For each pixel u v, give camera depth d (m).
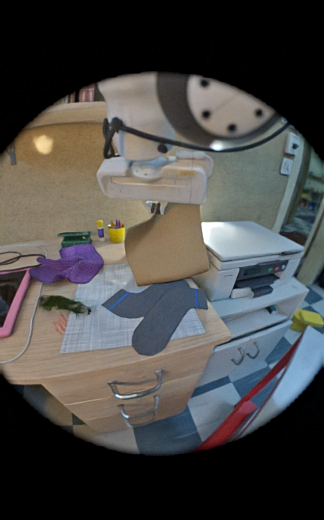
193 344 0.324
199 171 0.245
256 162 0.814
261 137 0.747
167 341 0.322
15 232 0.666
